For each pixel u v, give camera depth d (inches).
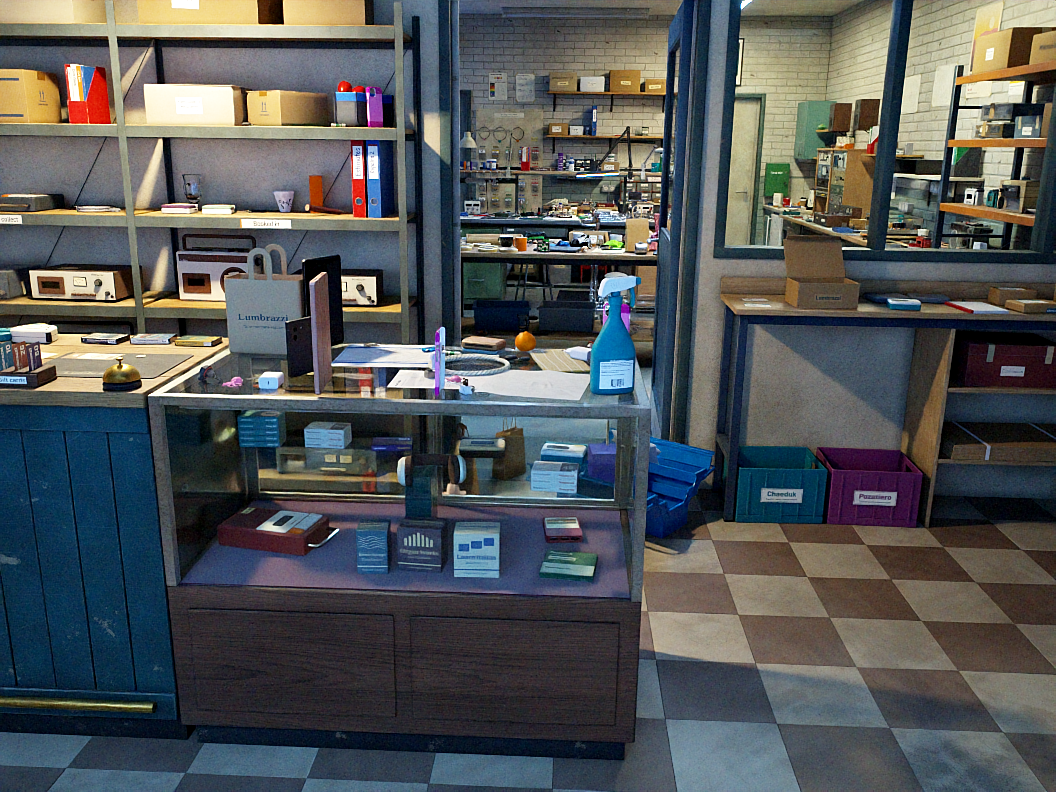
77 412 83.20
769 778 89.46
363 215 141.84
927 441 149.05
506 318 260.93
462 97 412.51
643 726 97.28
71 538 86.91
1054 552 140.90
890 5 321.95
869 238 155.16
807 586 128.88
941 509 157.19
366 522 90.57
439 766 90.54
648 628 117.04
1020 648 113.51
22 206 142.96
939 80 276.60
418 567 90.32
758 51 398.44
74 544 87.07
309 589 86.93
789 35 396.28
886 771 90.69
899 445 161.45
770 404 160.61
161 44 149.31
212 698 90.03
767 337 157.53
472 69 406.00
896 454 158.09
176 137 138.18
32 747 92.59
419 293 157.04
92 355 95.35
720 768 90.80
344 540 97.38
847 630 117.21
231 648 88.45
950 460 146.26
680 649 112.25
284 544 93.49
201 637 88.29
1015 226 227.70
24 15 135.94
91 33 134.80
